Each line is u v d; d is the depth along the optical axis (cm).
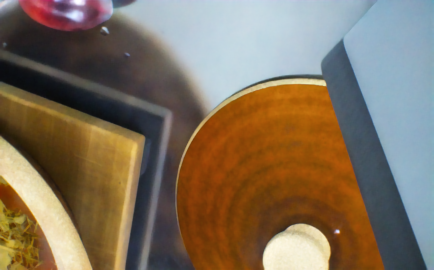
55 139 61.9
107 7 57.3
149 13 59.1
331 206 56.5
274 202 57.9
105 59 61.4
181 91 60.3
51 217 54.5
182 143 61.7
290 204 57.4
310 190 56.7
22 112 62.1
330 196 56.4
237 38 57.5
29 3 56.2
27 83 64.4
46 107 61.5
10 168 54.3
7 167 54.3
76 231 55.7
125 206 61.9
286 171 57.1
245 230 59.5
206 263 62.8
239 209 59.2
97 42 61.2
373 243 56.6
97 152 61.1
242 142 58.1
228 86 59.0
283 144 56.8
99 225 63.2
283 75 57.3
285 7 55.7
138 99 61.6
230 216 59.8
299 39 56.1
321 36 55.6
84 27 57.3
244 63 58.0
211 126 59.4
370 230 56.4
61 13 56.1
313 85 56.1
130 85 61.5
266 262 56.7
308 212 57.1
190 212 61.9
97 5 56.6
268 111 57.2
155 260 66.0
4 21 63.2
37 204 54.4
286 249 55.9
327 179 56.2
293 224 57.6
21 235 62.6
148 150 62.8
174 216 64.0
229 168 58.8
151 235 65.3
